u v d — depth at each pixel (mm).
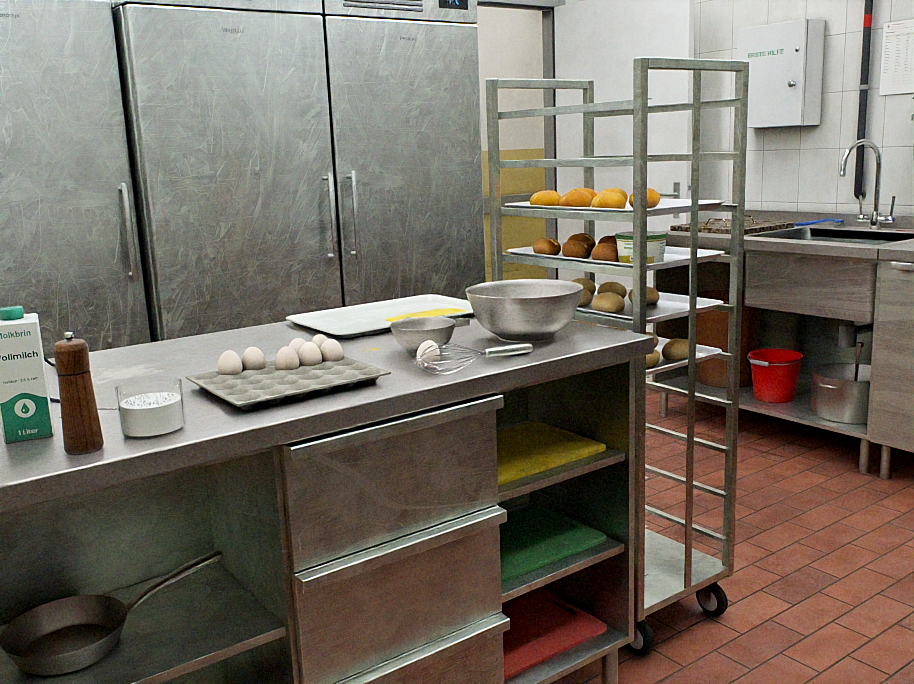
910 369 3175
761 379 3824
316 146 3301
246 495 1580
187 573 1564
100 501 1634
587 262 2216
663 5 4277
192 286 3101
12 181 2822
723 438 3906
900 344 3190
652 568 2429
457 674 1735
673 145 4362
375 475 1546
